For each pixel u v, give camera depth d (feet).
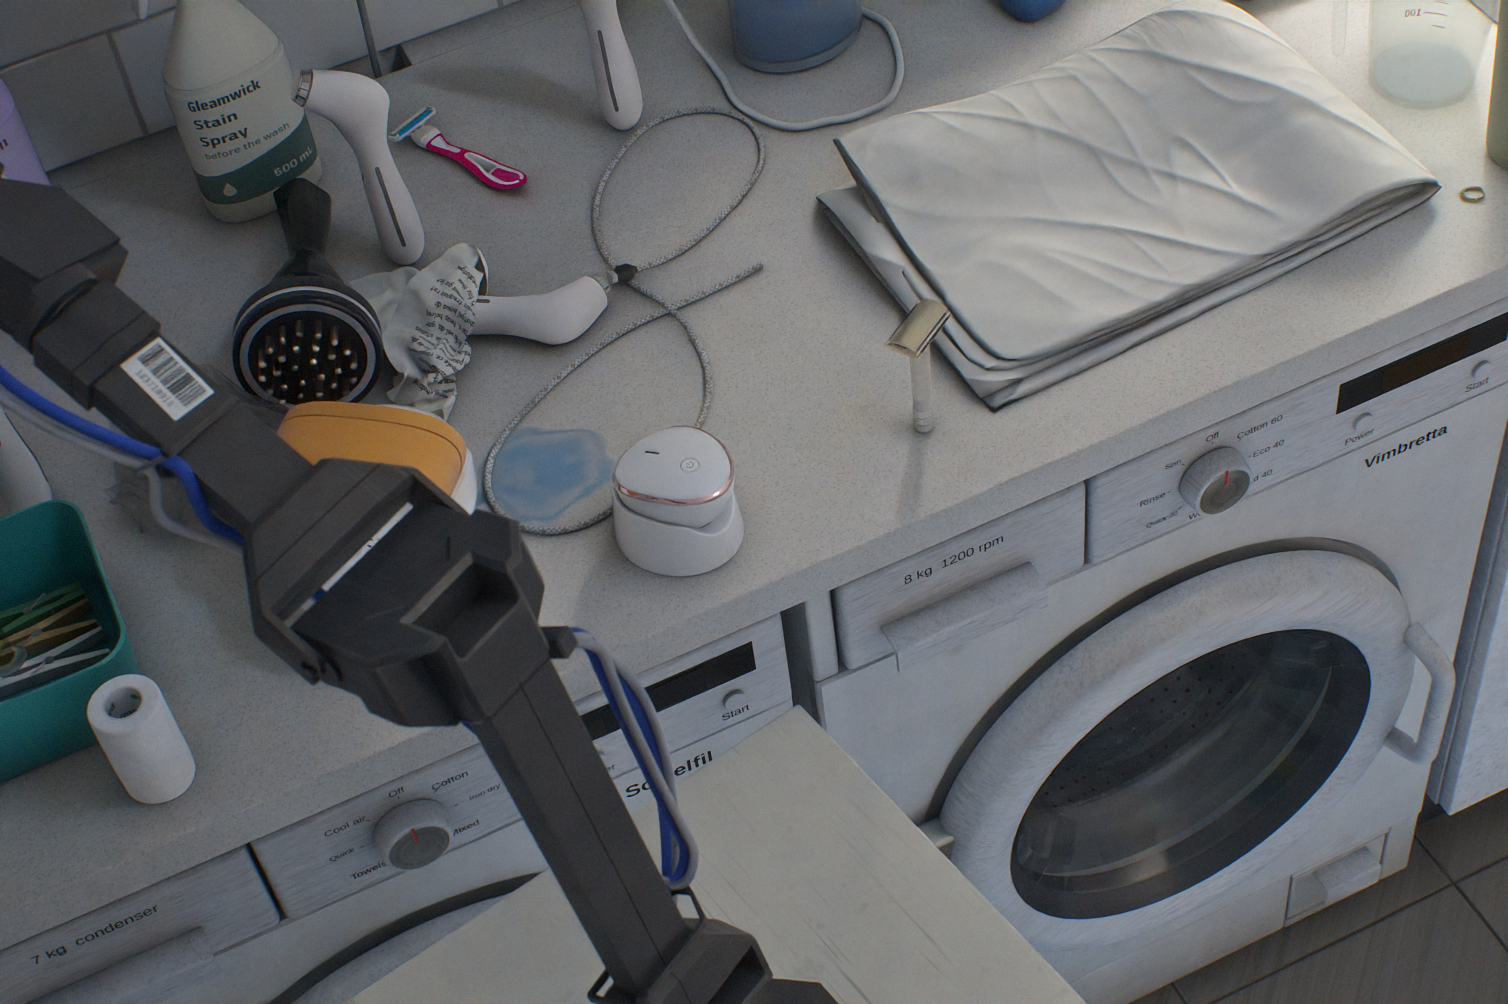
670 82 5.925
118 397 3.392
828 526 4.908
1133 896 6.594
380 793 4.928
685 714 5.213
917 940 4.443
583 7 5.520
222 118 5.484
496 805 5.135
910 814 5.960
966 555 5.270
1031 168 5.396
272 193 5.699
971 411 5.083
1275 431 5.475
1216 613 5.694
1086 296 5.201
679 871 3.844
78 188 5.878
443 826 4.991
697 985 3.778
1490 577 6.457
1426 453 5.863
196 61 5.382
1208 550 5.726
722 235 5.531
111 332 3.414
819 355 5.240
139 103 5.905
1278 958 7.457
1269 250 5.261
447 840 5.027
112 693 4.486
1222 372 5.086
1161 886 6.628
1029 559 5.390
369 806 4.940
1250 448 5.478
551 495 5.042
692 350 5.289
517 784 3.413
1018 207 5.370
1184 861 6.646
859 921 4.483
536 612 3.418
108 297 3.443
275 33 5.941
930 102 5.775
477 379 5.295
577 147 5.794
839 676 5.408
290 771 4.628
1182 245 5.279
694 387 5.212
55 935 4.779
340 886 5.087
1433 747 6.334
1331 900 7.280
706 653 5.093
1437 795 7.279
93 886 4.537
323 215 5.552
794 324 5.312
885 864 4.560
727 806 4.685
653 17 6.108
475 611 3.306
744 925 4.502
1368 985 7.364
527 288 5.477
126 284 5.623
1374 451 5.750
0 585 4.917
